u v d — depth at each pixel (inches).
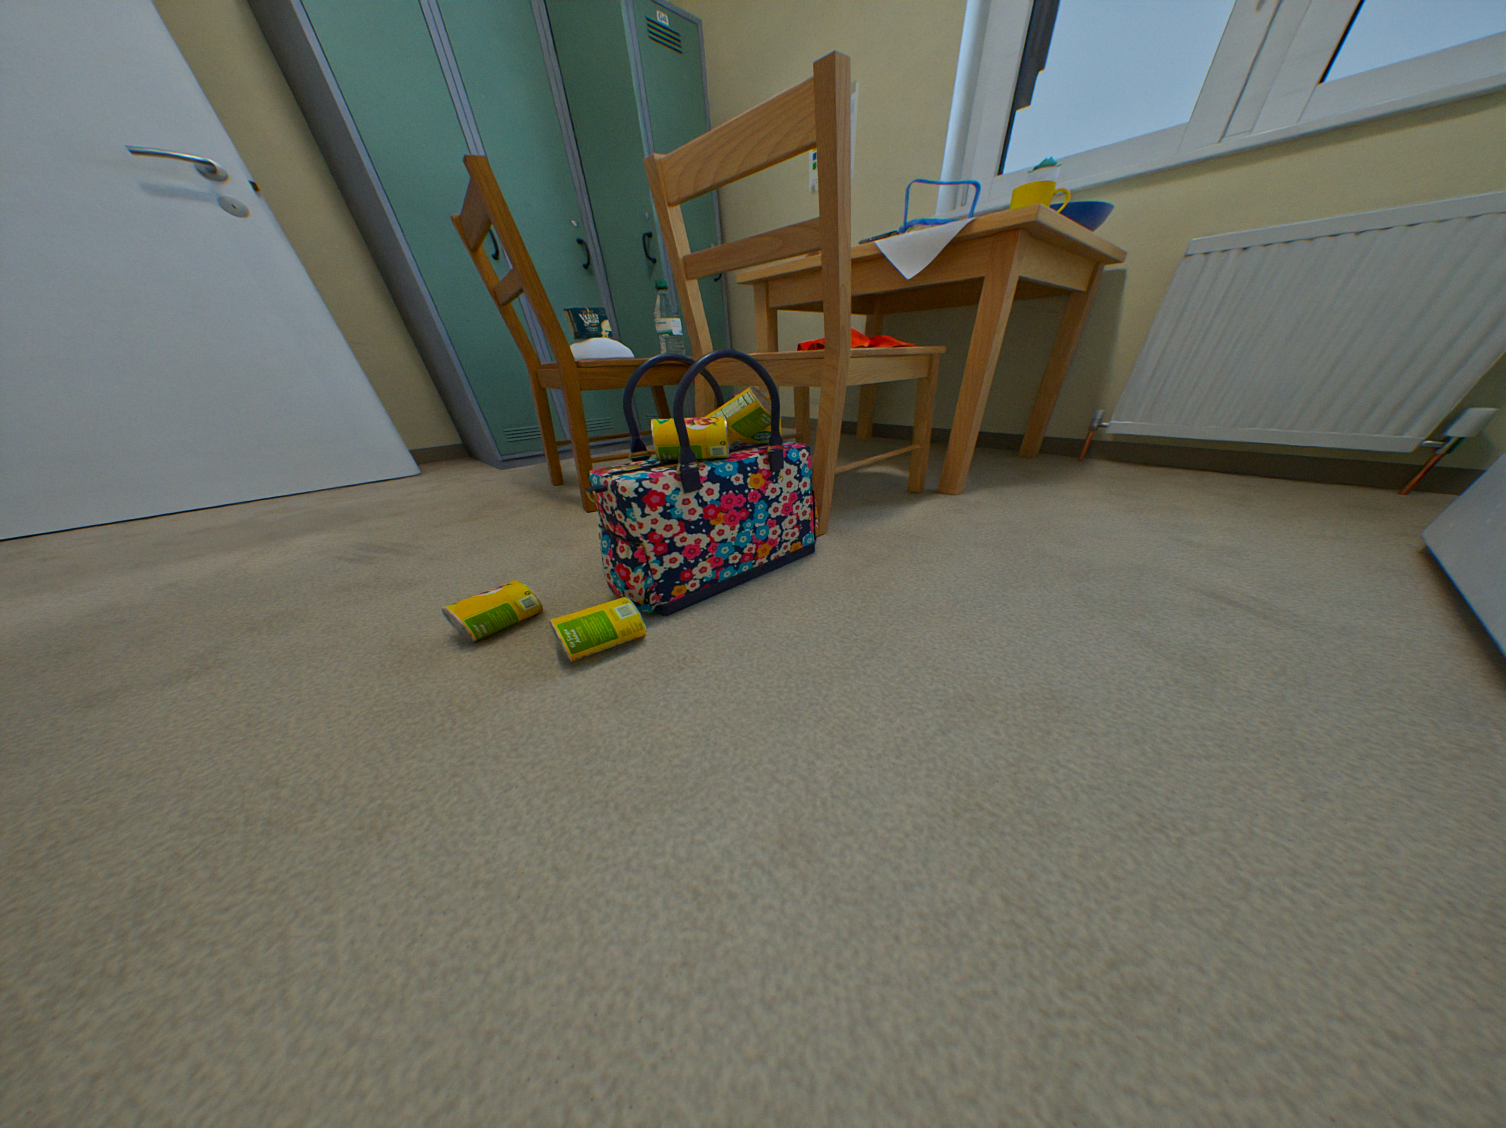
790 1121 8.55
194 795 15.77
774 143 24.02
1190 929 11.11
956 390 66.25
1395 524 34.34
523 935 11.51
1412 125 33.73
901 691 19.33
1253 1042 9.28
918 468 44.69
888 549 33.47
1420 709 17.35
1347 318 37.67
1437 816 13.48
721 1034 9.69
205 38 44.70
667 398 71.05
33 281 38.56
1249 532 33.95
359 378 55.09
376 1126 8.68
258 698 20.45
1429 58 34.12
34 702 20.76
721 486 24.60
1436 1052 9.06
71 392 42.03
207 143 41.44
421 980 10.74
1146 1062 9.08
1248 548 31.34
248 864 13.46
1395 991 9.93
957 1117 8.52
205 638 25.39
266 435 51.75
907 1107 8.65
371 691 20.61
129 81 37.77
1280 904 11.53
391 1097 9.02
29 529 43.58
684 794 15.10
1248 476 47.93
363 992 10.57
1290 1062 9.01
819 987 10.35
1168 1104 8.57
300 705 19.90
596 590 29.07
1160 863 12.55
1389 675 19.14
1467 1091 8.58
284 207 52.27
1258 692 18.50
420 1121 8.71
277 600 29.42
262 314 47.84
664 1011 10.06
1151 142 45.30
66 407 42.18
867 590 27.75
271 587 31.28
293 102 49.72
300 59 42.61
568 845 13.64
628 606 22.54
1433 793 14.16
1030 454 59.36
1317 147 36.86
